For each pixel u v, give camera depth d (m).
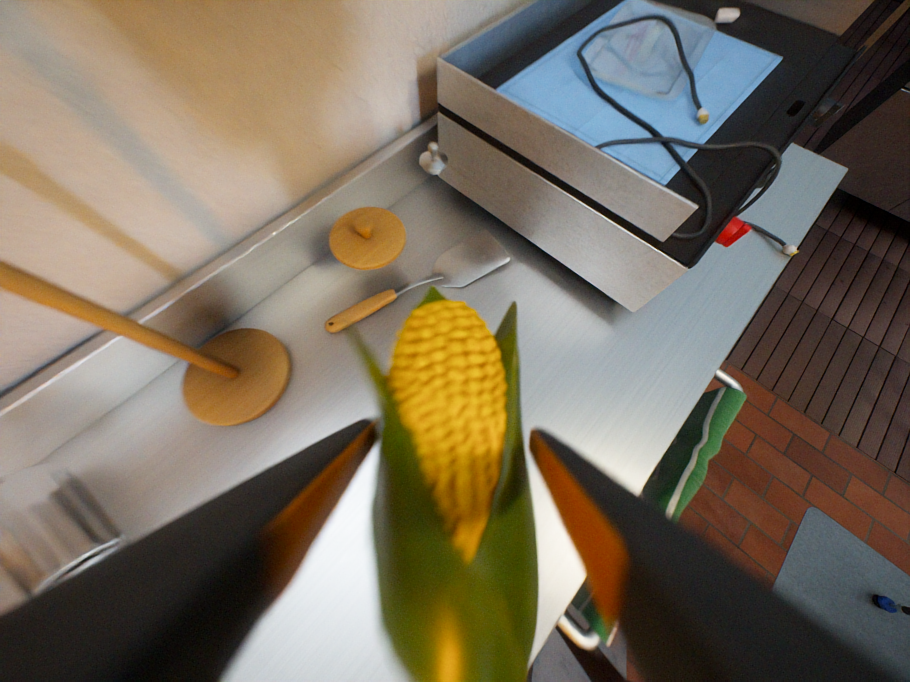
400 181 0.536
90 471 0.389
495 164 0.438
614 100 0.431
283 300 0.484
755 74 0.469
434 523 0.076
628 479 0.395
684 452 0.437
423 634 0.081
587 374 0.447
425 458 0.079
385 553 0.089
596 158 0.336
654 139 0.398
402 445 0.079
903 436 1.313
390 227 0.435
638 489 0.391
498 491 0.080
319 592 0.346
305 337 0.461
